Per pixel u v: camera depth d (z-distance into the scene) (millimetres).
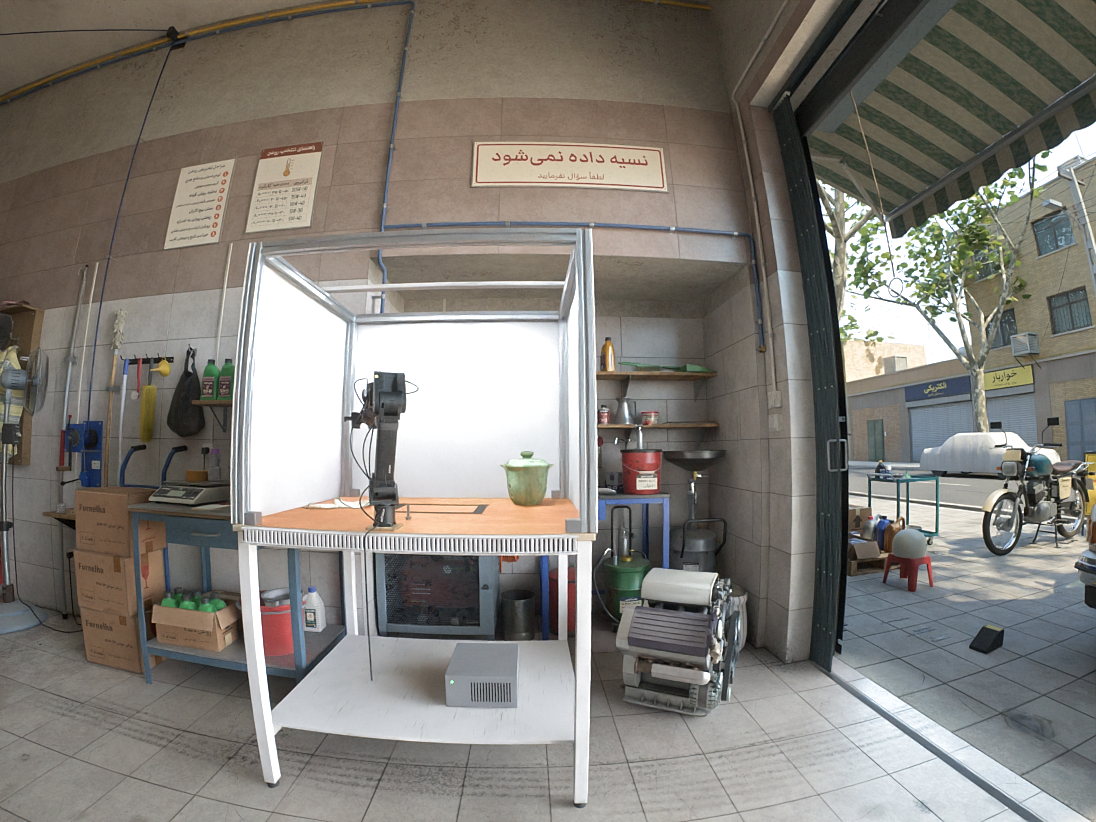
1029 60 1478
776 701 1568
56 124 2213
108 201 2172
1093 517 1377
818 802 981
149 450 2060
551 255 2235
